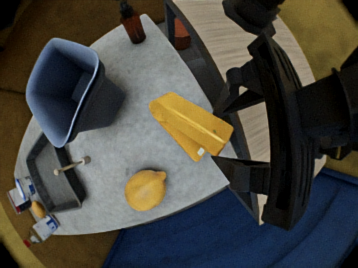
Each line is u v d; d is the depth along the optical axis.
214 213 0.892
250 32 0.231
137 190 0.177
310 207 0.331
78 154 0.238
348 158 0.184
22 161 0.229
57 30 0.354
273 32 0.227
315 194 0.364
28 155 0.182
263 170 0.064
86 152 0.239
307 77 0.247
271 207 0.052
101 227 0.252
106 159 0.241
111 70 0.230
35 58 0.361
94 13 0.478
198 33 0.234
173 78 0.235
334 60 0.142
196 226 0.829
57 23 0.297
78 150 0.238
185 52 1.059
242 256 0.372
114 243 0.829
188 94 0.238
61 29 0.379
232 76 0.092
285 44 0.238
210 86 0.839
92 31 0.648
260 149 0.254
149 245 0.774
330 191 0.266
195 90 0.238
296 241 0.233
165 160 0.244
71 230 0.253
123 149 0.241
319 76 0.285
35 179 0.203
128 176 0.244
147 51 0.230
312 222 0.243
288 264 0.146
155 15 0.875
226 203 0.932
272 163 0.060
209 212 0.937
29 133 0.226
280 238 0.327
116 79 0.231
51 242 0.252
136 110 0.237
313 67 0.296
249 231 0.525
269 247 0.324
